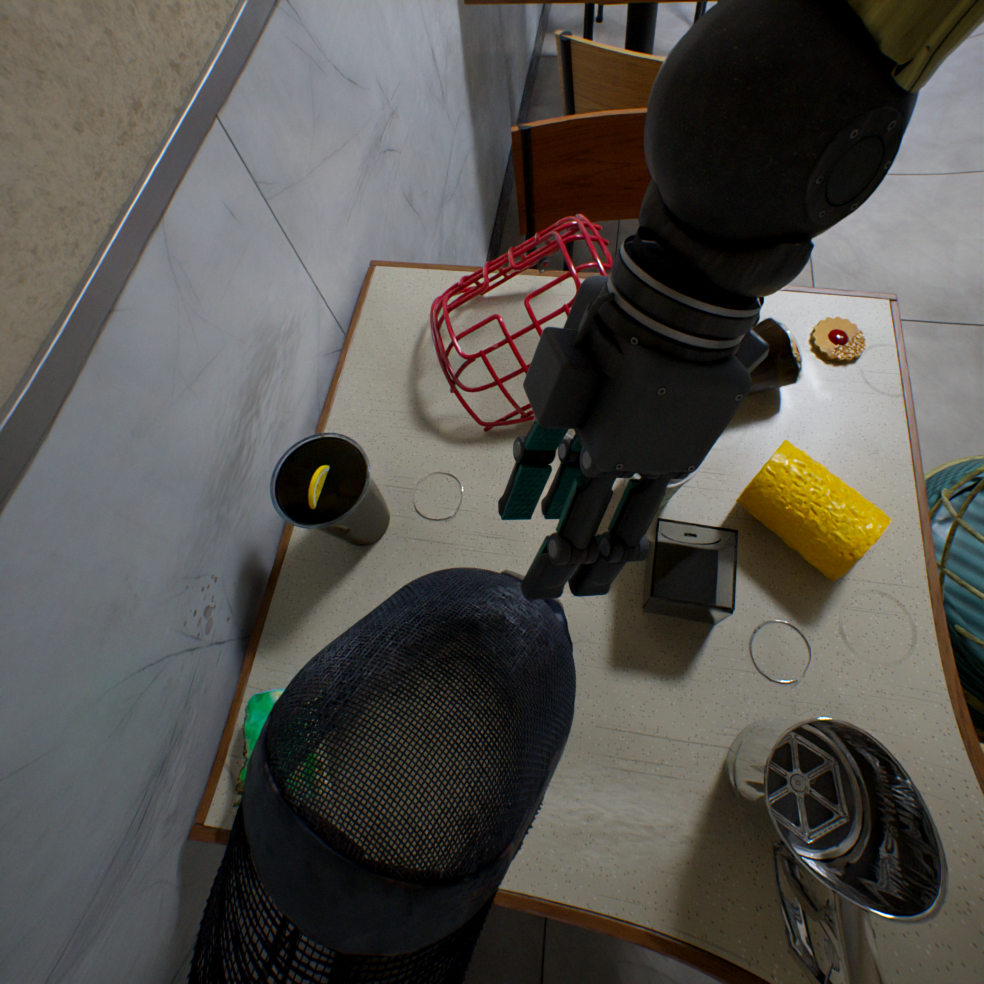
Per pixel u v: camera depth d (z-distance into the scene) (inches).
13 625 15.31
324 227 29.44
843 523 21.97
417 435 28.91
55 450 15.74
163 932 23.33
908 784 16.92
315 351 29.82
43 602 15.92
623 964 42.32
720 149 7.22
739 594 24.31
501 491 27.24
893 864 17.46
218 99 20.18
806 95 6.64
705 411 9.71
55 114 15.18
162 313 19.20
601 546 12.26
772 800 19.59
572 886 20.55
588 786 21.86
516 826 14.51
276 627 25.54
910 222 68.06
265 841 13.37
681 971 42.03
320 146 28.14
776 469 23.18
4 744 15.88
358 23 30.39
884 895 16.72
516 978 42.57
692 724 22.42
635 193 38.88
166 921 23.31
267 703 22.41
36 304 14.87
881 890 16.93
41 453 15.36
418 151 41.55
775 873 19.42
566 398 10.09
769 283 8.42
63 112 15.35
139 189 17.34
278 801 13.33
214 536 23.16
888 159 7.38
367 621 16.78
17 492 14.89
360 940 12.71
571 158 36.75
